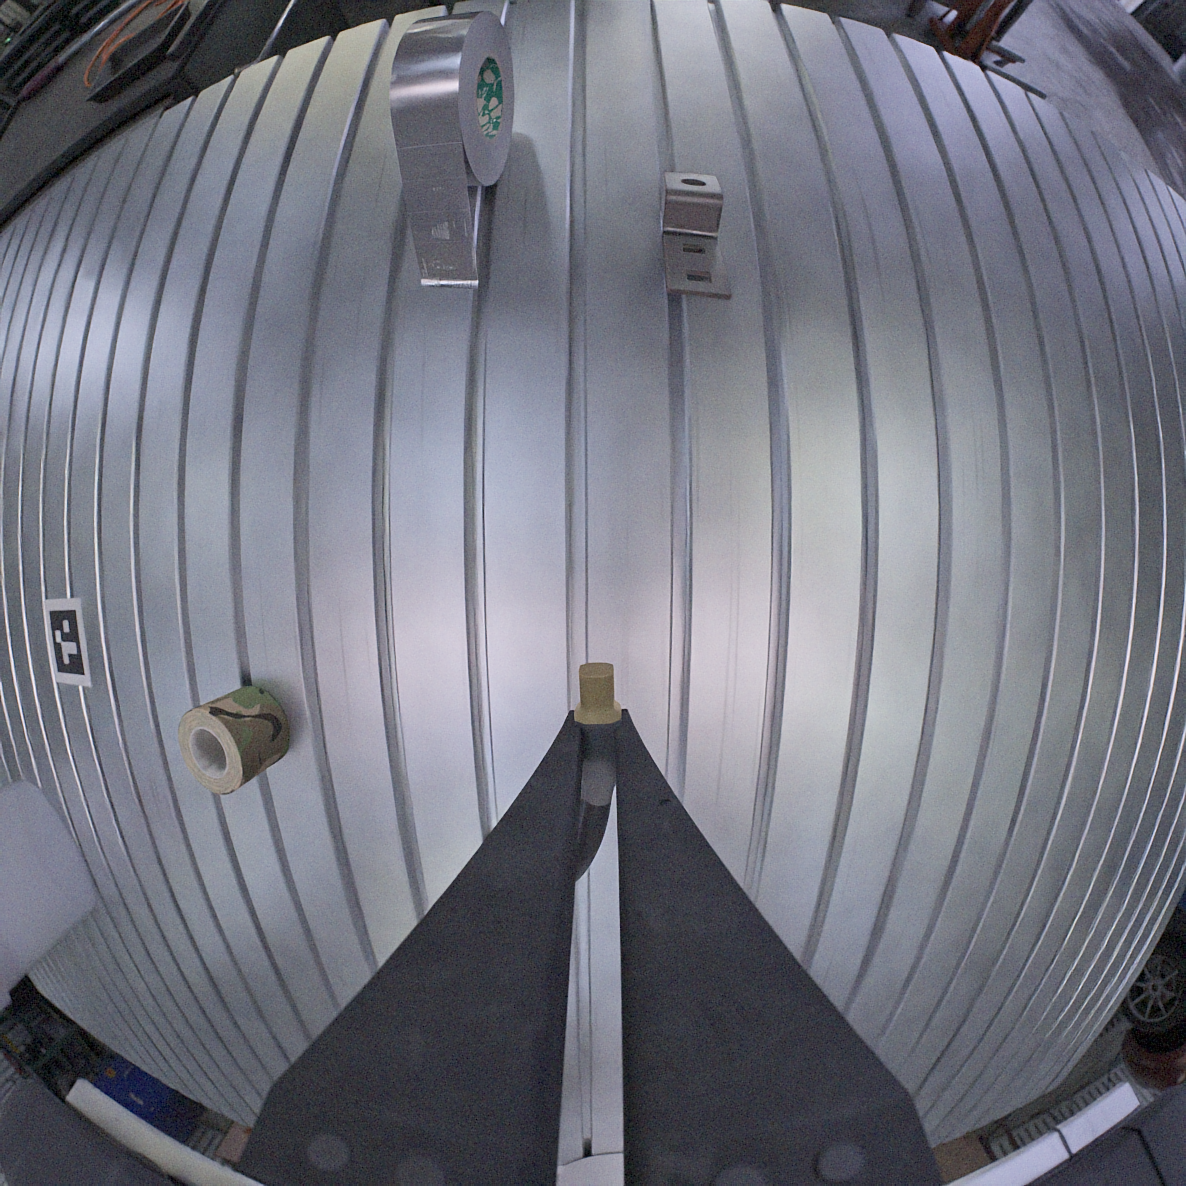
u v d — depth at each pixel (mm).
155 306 246
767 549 249
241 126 225
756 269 232
